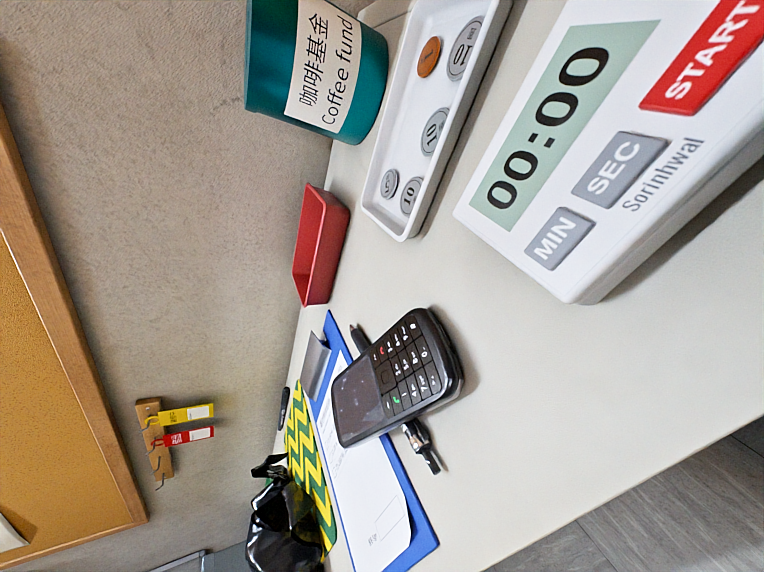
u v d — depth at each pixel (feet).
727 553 1.672
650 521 1.975
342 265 0.927
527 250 0.284
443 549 0.488
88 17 0.649
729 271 0.213
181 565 2.782
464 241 0.452
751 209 0.205
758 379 0.201
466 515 0.442
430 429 0.522
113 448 1.432
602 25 0.235
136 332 1.159
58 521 1.614
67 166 0.782
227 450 1.962
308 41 0.571
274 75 0.587
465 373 0.447
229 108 0.852
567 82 0.259
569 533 2.437
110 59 0.699
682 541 1.836
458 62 0.442
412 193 0.548
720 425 0.216
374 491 0.689
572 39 0.256
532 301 0.350
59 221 0.846
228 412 1.717
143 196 0.894
